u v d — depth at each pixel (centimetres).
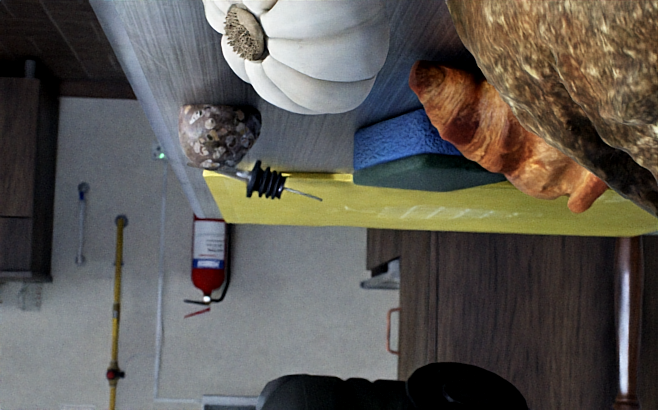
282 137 73.5
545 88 27.7
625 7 24.1
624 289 253.9
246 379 518.8
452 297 289.3
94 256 519.6
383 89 57.5
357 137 68.8
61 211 520.5
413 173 63.3
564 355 289.7
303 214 119.6
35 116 473.2
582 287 291.5
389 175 64.6
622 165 28.8
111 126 525.3
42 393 512.8
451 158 61.5
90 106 525.5
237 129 62.4
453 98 49.5
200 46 49.6
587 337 290.4
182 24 46.0
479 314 289.3
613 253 292.8
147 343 517.6
